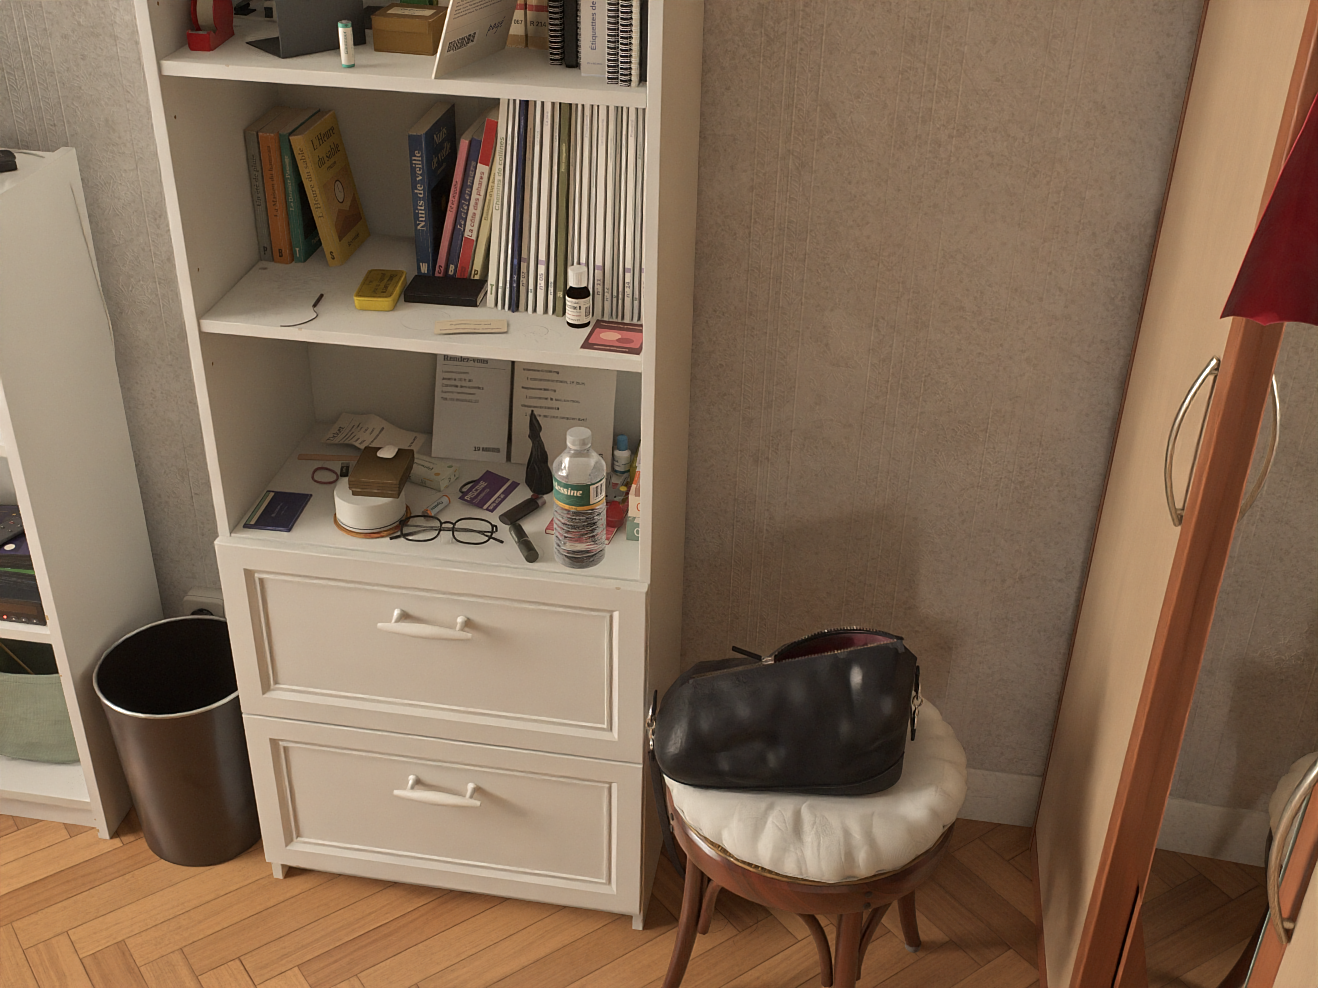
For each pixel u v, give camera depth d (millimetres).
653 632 1984
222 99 1818
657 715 1924
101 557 2253
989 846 2399
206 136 1786
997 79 1846
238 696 2192
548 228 1792
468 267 1898
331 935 2214
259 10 1852
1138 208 1900
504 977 2153
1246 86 1469
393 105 1965
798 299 2042
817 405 2121
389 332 1793
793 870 1783
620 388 2128
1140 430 1831
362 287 1860
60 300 2064
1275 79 1361
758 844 1793
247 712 2109
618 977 2157
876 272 2003
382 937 2212
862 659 1819
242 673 2071
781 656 1929
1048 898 2160
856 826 1796
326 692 2070
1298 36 1298
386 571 1936
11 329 1953
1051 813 2213
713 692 1867
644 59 1587
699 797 1850
